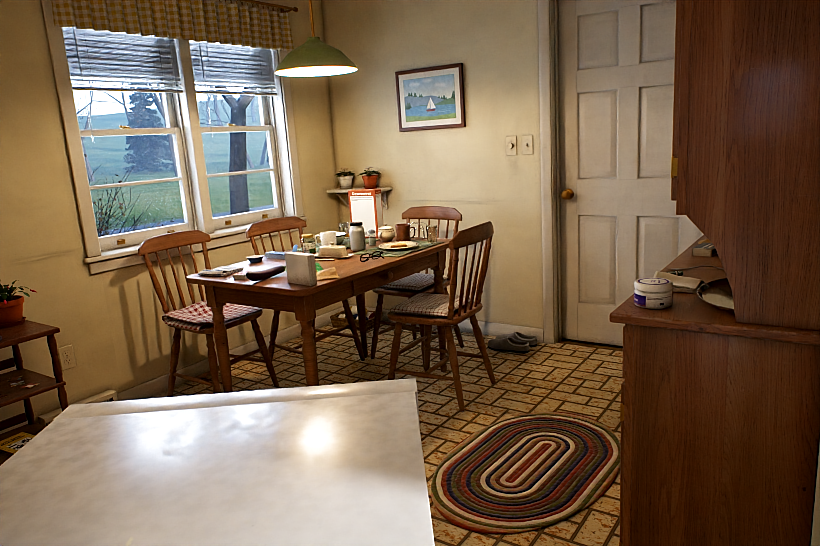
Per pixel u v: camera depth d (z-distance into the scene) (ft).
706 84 4.256
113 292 10.549
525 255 12.648
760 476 4.574
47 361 9.738
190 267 11.773
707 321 4.547
